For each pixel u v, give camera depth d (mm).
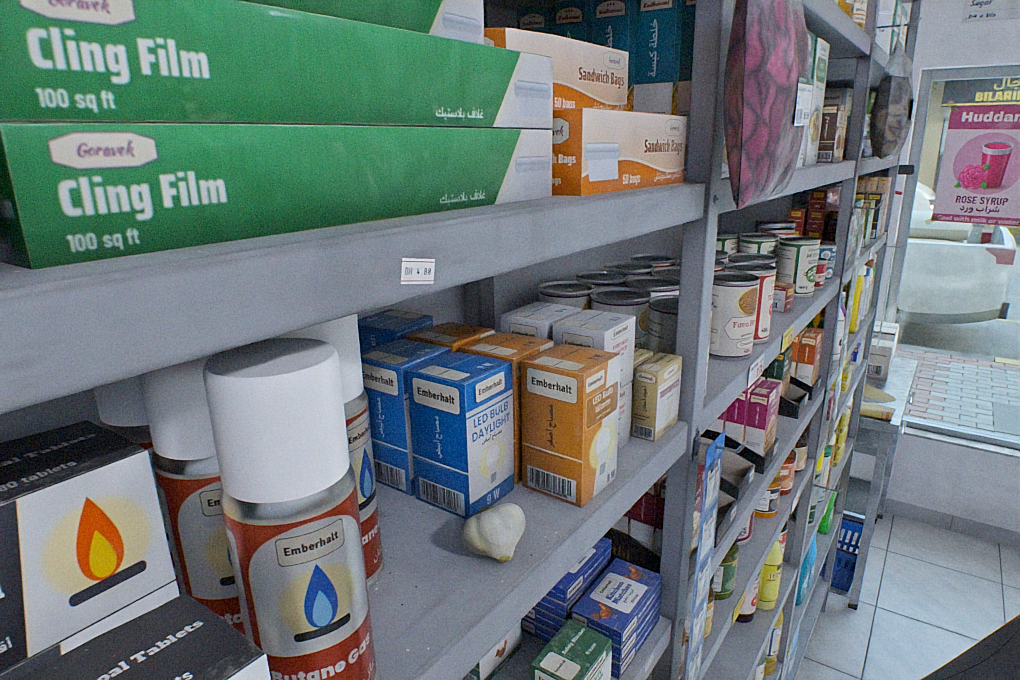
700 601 731
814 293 1218
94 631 287
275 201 262
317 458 277
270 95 252
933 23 2571
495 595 411
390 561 447
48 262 199
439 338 571
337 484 289
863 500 2879
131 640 278
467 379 467
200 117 231
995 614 2456
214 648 272
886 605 2532
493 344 551
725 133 536
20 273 190
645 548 797
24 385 174
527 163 405
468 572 434
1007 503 2839
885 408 2360
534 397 510
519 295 927
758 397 1040
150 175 220
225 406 261
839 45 1100
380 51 293
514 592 421
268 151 255
